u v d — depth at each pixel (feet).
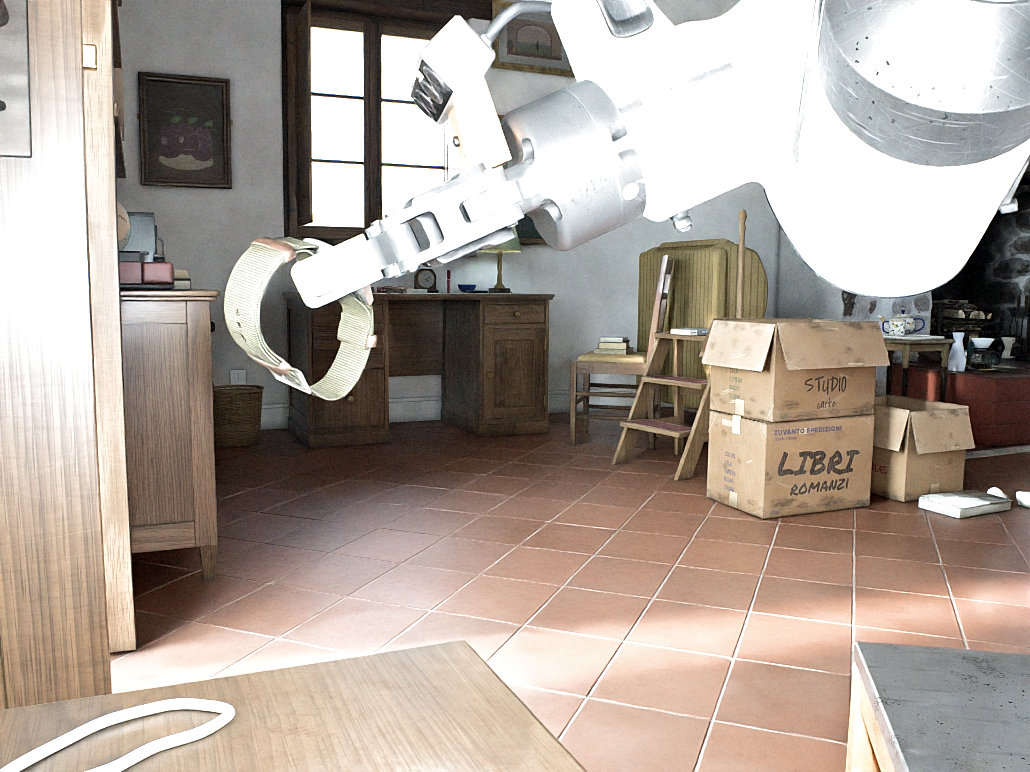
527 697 5.656
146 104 14.568
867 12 1.022
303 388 1.369
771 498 10.066
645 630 6.778
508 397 15.497
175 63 14.727
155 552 8.606
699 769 4.802
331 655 6.271
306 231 16.428
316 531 9.426
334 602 7.322
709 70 1.312
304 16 14.993
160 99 14.674
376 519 9.944
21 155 2.251
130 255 7.429
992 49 0.959
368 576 7.988
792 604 7.340
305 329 14.105
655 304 14.053
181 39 14.722
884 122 1.064
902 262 1.281
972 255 21.126
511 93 17.220
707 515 10.236
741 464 10.391
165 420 7.526
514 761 1.540
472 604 7.312
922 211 1.173
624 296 18.743
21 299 2.302
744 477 10.345
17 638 2.382
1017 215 19.918
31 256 2.301
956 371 15.462
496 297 15.131
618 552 8.779
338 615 7.035
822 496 10.352
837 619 7.005
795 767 4.814
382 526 9.668
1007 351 18.617
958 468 11.191
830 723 5.308
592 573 8.130
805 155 1.275
